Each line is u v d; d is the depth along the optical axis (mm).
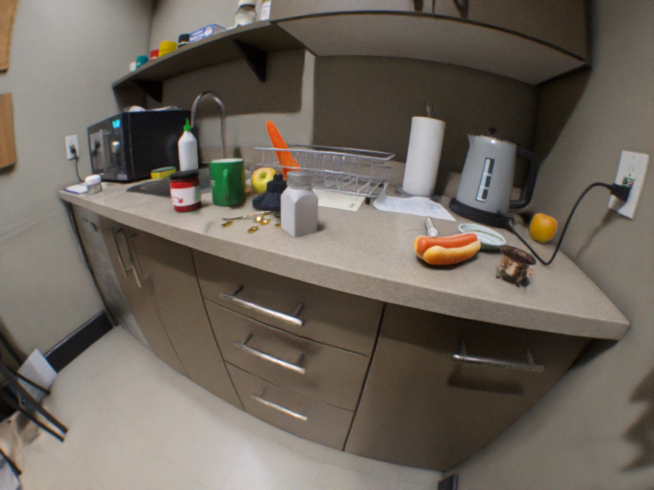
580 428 206
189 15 721
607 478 97
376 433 527
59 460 279
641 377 132
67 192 594
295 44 661
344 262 306
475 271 310
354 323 375
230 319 484
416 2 334
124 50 712
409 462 580
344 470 655
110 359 846
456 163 732
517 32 295
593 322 208
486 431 413
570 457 191
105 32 551
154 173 749
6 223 380
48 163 549
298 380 504
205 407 806
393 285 280
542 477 222
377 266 304
